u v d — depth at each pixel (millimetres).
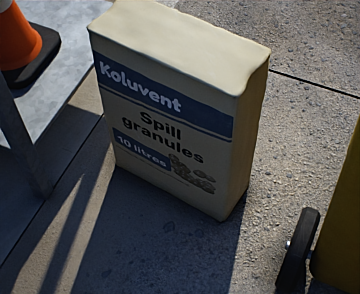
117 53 891
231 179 1006
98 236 1137
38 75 1162
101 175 1221
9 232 1147
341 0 1526
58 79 1154
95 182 1211
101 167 1233
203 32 870
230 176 989
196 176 1046
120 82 942
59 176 1222
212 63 827
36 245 1129
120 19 891
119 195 1191
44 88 1141
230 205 1108
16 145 1009
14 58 1134
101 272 1092
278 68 1388
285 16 1495
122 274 1088
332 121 1289
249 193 1185
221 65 825
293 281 950
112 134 1123
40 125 1086
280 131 1277
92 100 1345
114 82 953
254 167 1222
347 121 1288
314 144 1253
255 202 1172
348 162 675
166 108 917
